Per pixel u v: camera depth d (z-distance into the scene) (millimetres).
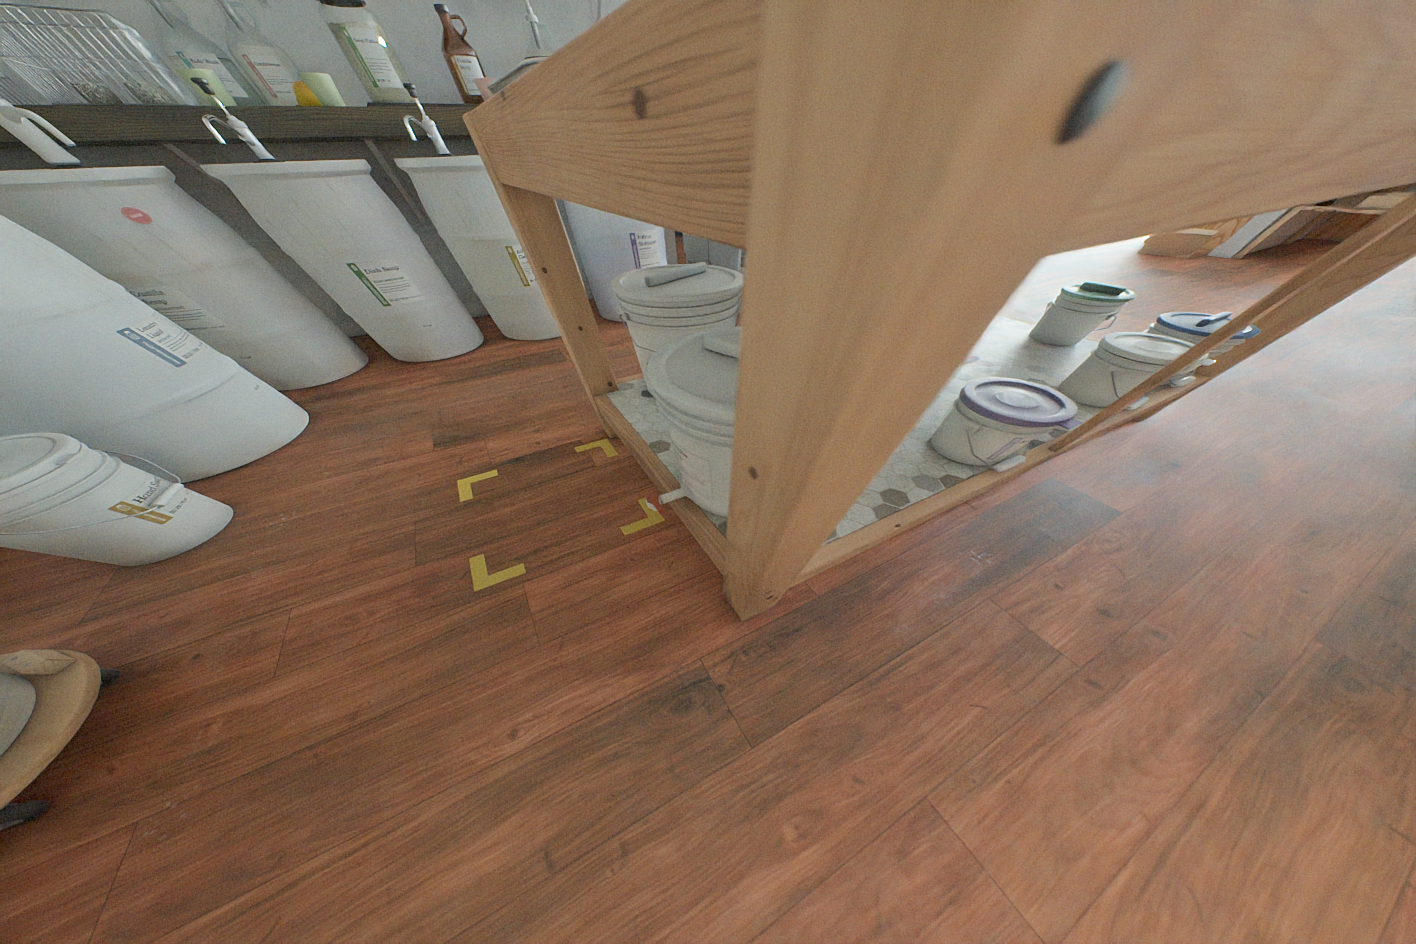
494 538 936
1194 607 757
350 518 1000
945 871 492
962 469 792
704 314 768
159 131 1046
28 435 778
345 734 625
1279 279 2400
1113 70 82
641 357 924
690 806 547
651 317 766
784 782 565
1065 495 1002
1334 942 442
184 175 1375
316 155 1472
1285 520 920
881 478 776
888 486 758
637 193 227
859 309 126
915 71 82
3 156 1198
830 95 100
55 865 516
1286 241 3080
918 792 552
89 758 608
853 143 101
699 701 650
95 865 515
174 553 912
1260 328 952
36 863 518
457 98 1520
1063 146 96
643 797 555
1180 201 154
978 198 98
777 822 531
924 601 781
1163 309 2041
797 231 132
